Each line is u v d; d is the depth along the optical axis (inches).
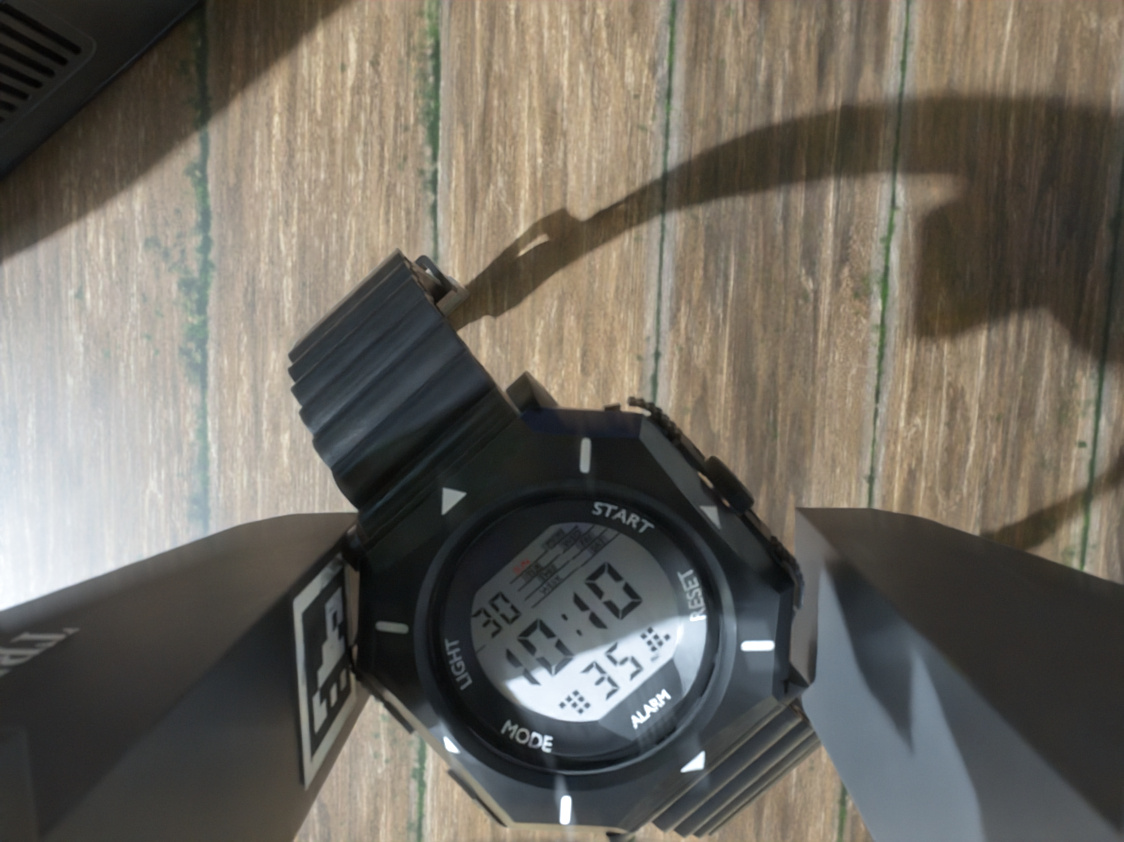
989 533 8.06
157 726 2.33
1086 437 7.98
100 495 7.97
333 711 3.92
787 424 7.95
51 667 2.70
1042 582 3.37
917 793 2.91
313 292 7.80
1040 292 7.84
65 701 2.46
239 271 7.77
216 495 7.97
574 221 7.75
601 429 3.89
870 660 3.38
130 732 2.27
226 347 7.84
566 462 3.84
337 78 7.61
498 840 8.33
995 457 7.99
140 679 2.60
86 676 2.63
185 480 7.96
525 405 3.97
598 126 7.67
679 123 7.67
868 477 8.00
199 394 7.88
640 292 7.82
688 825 4.67
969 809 2.51
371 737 8.22
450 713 3.99
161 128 7.64
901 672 3.04
